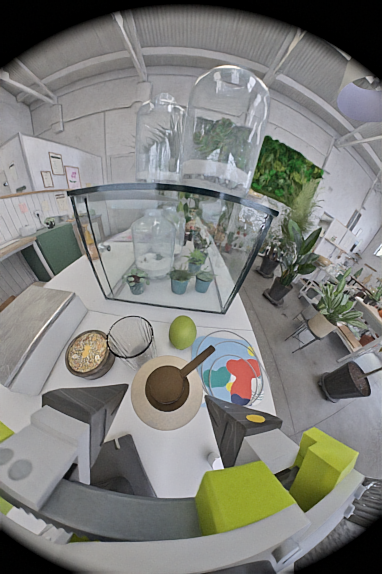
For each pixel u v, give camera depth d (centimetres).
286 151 153.8
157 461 9.7
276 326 146.8
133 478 7.1
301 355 113.9
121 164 213.6
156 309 30.9
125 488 5.5
